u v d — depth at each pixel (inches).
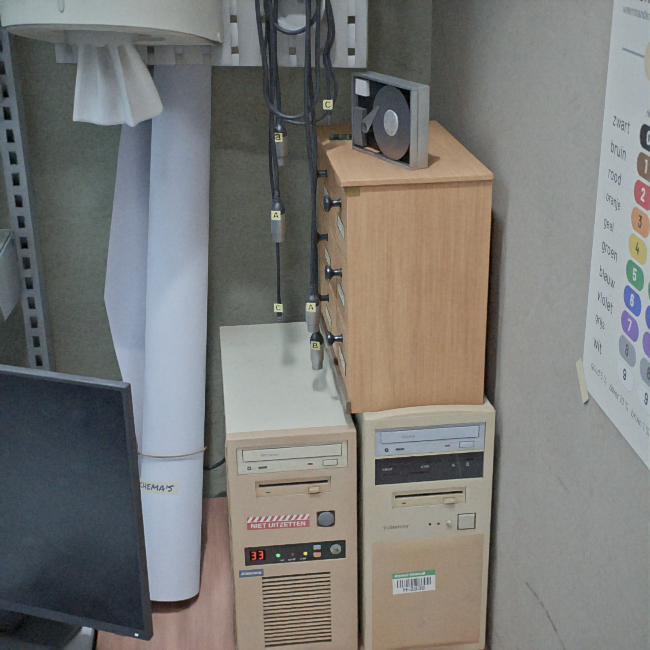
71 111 67.47
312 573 59.29
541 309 48.60
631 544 39.47
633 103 36.81
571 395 45.16
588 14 40.70
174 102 62.88
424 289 53.72
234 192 70.58
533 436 51.01
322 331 65.55
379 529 57.64
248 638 60.22
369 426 55.27
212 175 69.99
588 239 42.05
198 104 63.32
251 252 72.24
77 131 67.96
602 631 43.13
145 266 66.59
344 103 69.25
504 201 53.63
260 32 52.52
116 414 50.23
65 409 51.15
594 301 41.65
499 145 53.96
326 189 60.09
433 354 55.11
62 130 67.84
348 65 55.34
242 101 68.46
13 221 64.84
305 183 70.91
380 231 52.33
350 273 52.95
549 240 46.88
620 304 39.01
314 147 54.90
